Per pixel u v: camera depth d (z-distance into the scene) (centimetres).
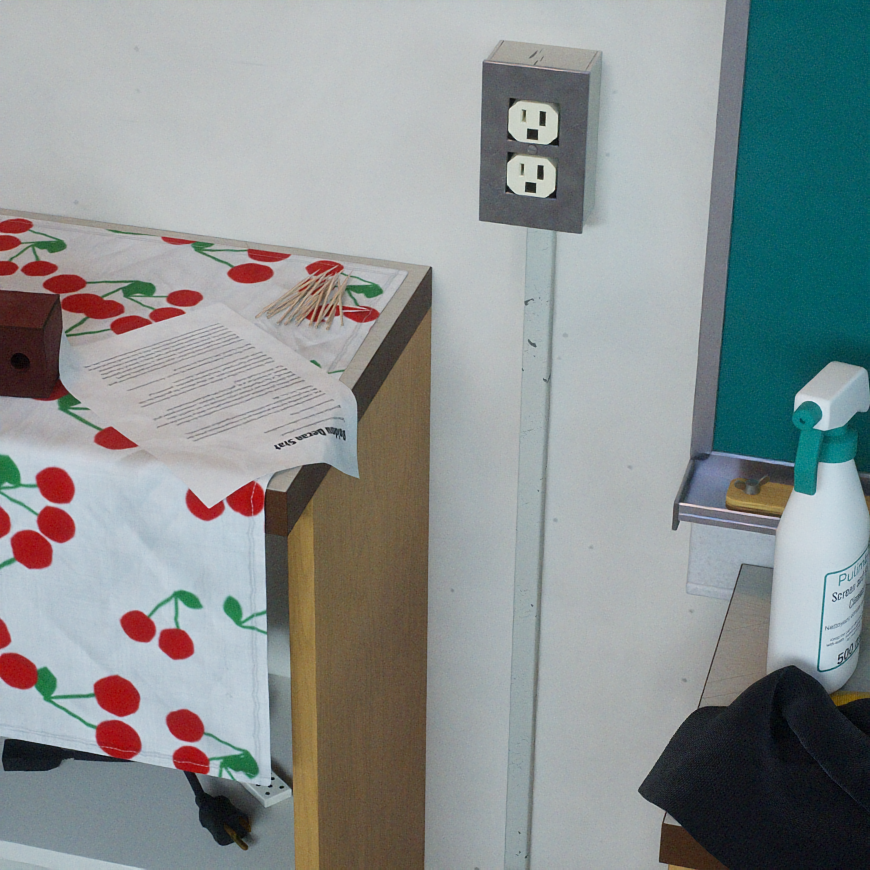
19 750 176.9
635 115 156.2
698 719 153.0
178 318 158.7
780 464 164.6
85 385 150.5
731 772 145.3
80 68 166.3
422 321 166.0
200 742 150.9
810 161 153.1
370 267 165.8
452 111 159.9
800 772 146.8
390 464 163.2
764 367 161.6
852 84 149.7
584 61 152.9
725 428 164.9
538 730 184.5
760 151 153.7
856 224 154.4
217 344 155.5
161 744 151.9
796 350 160.3
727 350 161.7
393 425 162.4
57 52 166.2
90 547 145.5
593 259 162.5
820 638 152.5
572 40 154.8
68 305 160.2
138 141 168.0
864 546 152.2
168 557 144.1
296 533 147.2
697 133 155.6
